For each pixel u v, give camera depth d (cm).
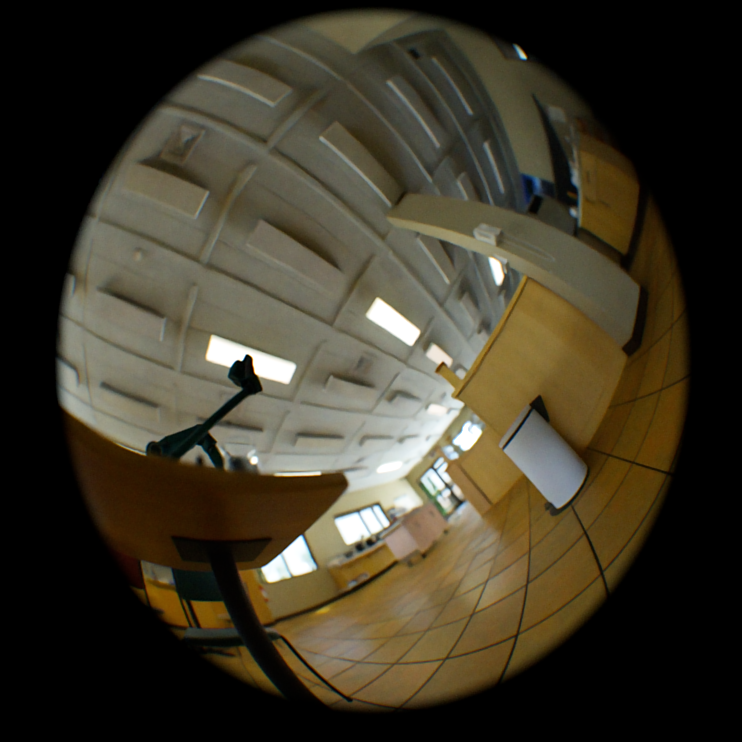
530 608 19.9
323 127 132.8
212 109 51.1
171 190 78.3
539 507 90.6
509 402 129.1
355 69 85.4
